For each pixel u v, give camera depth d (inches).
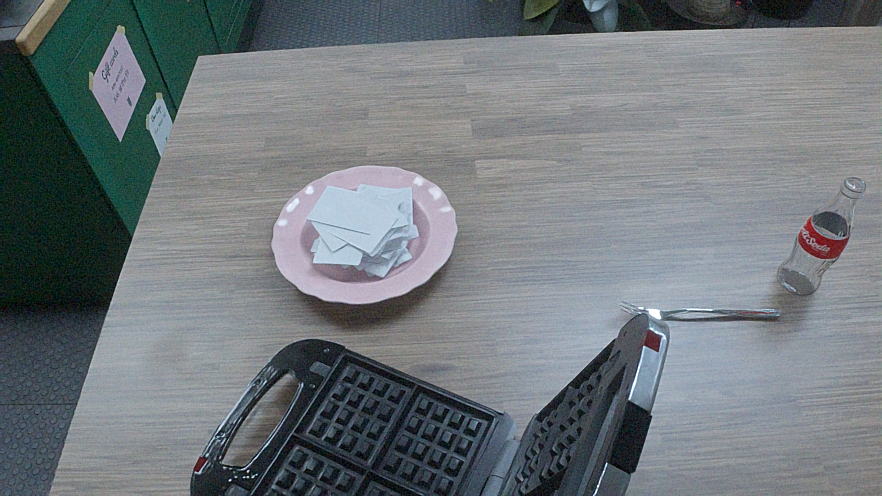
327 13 117.91
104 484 25.74
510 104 40.83
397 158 37.92
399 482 24.34
